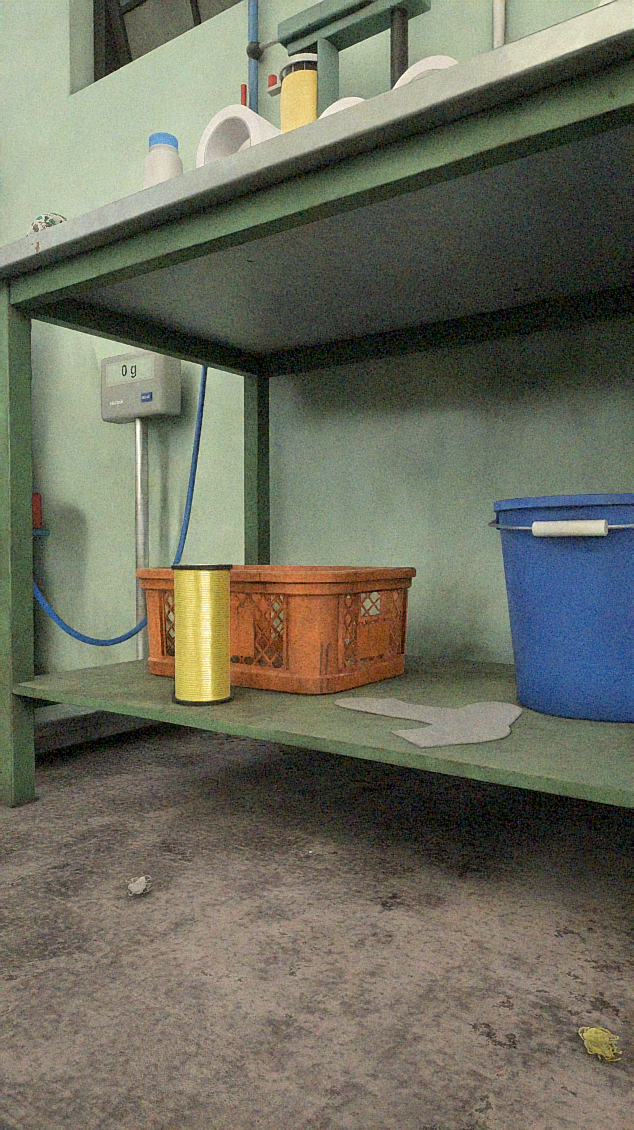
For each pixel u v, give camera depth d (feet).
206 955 2.380
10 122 7.314
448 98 2.254
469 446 4.634
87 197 6.671
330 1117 1.701
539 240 3.278
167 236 3.076
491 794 3.925
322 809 3.706
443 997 2.154
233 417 5.731
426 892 2.811
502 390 4.507
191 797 3.890
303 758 4.606
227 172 2.758
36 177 7.091
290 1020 2.051
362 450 5.076
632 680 2.842
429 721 2.873
